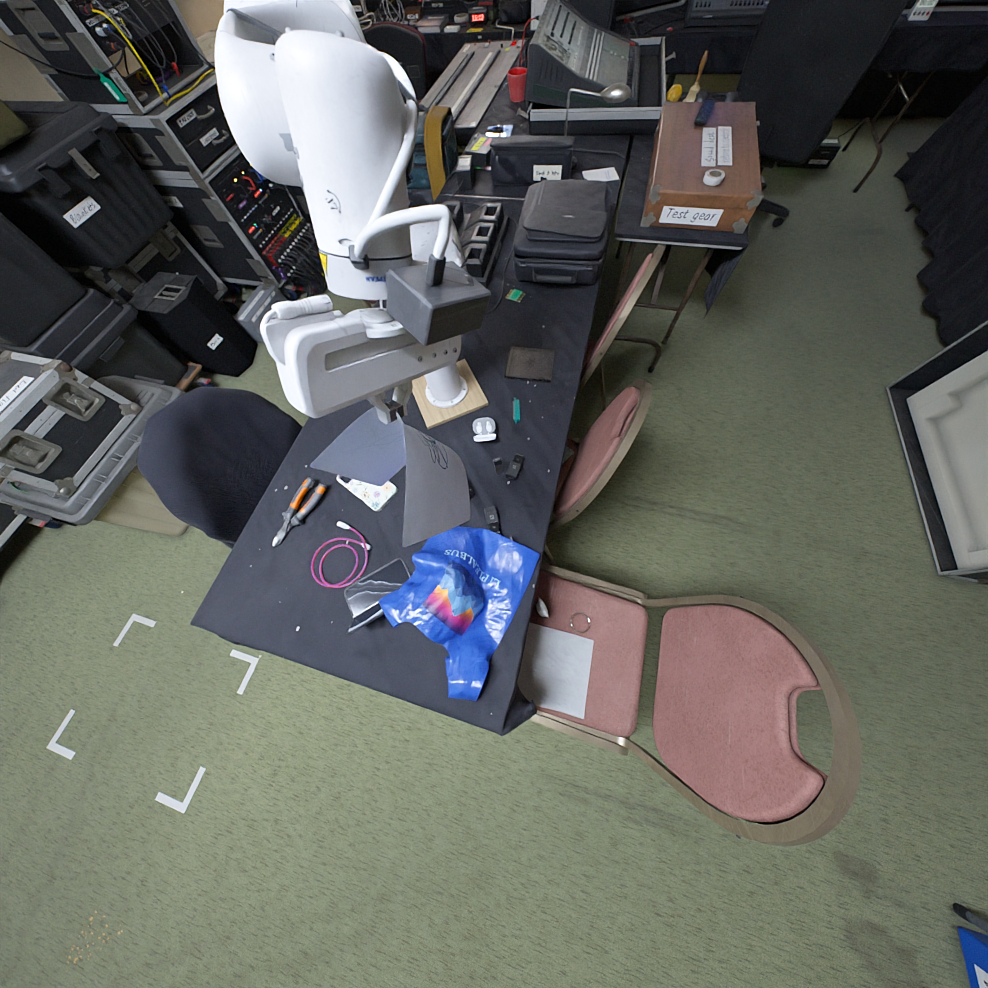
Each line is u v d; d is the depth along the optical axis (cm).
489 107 173.3
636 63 160.6
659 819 110.9
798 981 94.7
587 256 102.0
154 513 152.1
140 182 159.9
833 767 44.7
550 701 86.4
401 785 119.7
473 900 106.4
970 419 141.7
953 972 93.3
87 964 107.0
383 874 110.4
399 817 116.1
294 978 102.3
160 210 169.7
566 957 99.9
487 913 104.9
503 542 75.2
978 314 158.8
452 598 65.2
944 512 140.9
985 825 104.6
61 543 170.8
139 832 119.9
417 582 69.8
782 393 175.0
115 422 132.6
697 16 191.6
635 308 208.6
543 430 89.9
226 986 102.7
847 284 203.3
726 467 160.4
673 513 153.1
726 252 135.3
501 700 64.9
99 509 129.6
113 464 132.9
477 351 103.5
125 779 126.8
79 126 137.5
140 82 161.4
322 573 78.3
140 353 168.4
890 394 168.6
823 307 197.2
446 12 243.4
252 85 22.3
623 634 92.2
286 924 107.3
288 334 25.3
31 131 129.5
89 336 148.8
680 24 200.1
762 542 144.8
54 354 140.5
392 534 80.9
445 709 64.9
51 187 132.5
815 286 204.7
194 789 123.8
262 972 103.4
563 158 128.4
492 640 69.4
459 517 54.2
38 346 136.2
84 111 138.4
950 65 182.5
